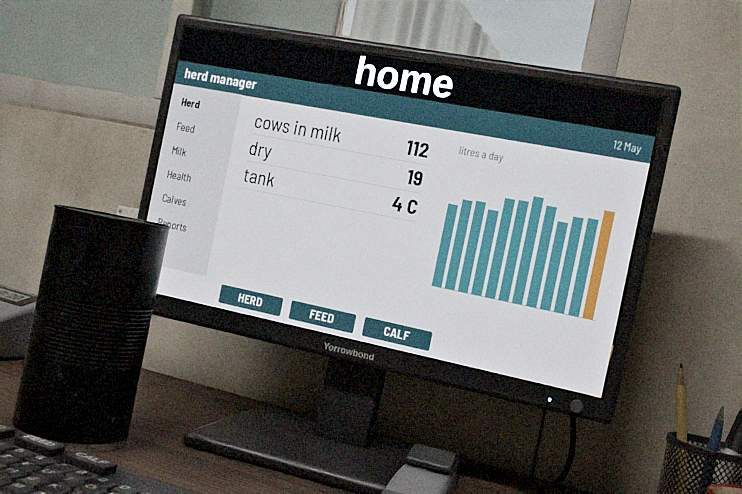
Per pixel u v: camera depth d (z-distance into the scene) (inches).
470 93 33.93
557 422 39.31
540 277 33.05
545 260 33.03
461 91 34.02
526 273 33.19
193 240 36.57
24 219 48.75
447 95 34.15
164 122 37.11
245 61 36.27
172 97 37.03
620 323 32.35
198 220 36.55
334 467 32.06
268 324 35.70
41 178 48.53
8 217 49.09
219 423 35.10
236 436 33.63
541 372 32.93
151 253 30.49
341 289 34.94
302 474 31.74
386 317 34.45
